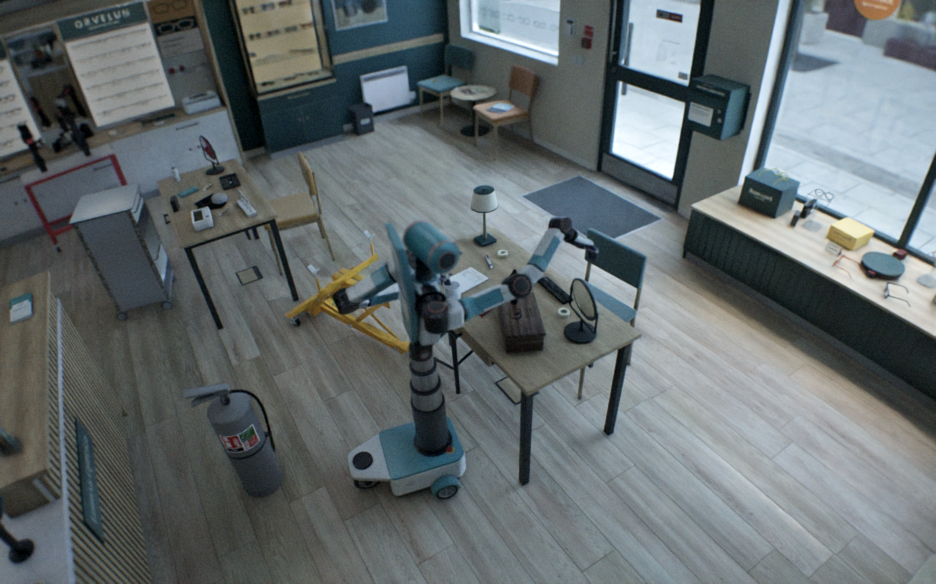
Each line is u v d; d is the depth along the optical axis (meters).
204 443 3.139
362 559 2.547
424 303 2.045
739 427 2.980
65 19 4.737
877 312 3.030
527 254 3.099
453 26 6.726
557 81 5.499
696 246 4.076
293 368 3.582
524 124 6.247
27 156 5.072
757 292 3.792
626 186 5.239
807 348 3.407
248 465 2.677
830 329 3.347
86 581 1.705
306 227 5.019
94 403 2.735
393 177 5.719
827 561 2.342
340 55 6.319
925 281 3.114
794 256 3.395
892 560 2.298
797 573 2.318
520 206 5.064
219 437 2.558
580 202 5.041
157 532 2.698
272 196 5.563
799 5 3.356
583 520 2.627
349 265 4.484
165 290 4.070
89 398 2.664
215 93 5.596
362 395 3.357
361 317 3.627
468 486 2.817
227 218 3.673
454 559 2.519
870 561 2.311
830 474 2.692
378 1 6.215
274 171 6.045
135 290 3.995
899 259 3.279
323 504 2.787
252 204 3.808
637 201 5.000
